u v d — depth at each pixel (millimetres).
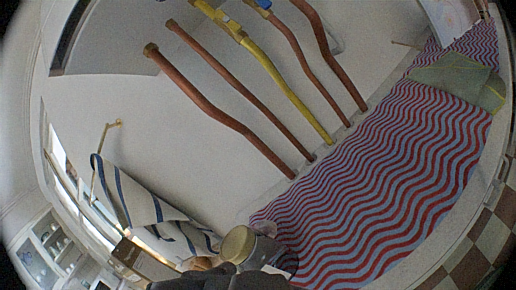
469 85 84
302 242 218
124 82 340
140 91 352
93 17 76
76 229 666
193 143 400
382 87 336
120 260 268
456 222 56
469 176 63
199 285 55
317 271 156
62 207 634
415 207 116
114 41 141
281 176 432
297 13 303
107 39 125
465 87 92
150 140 396
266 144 403
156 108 369
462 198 62
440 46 175
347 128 348
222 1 277
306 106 375
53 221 584
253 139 356
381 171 198
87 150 404
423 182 124
